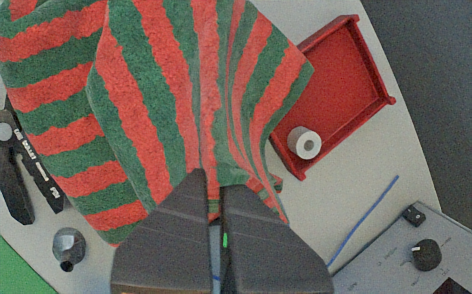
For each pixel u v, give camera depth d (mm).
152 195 187
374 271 284
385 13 401
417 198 324
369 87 275
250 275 99
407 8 361
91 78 181
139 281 91
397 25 396
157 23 181
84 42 193
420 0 335
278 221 123
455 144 429
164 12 181
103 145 210
